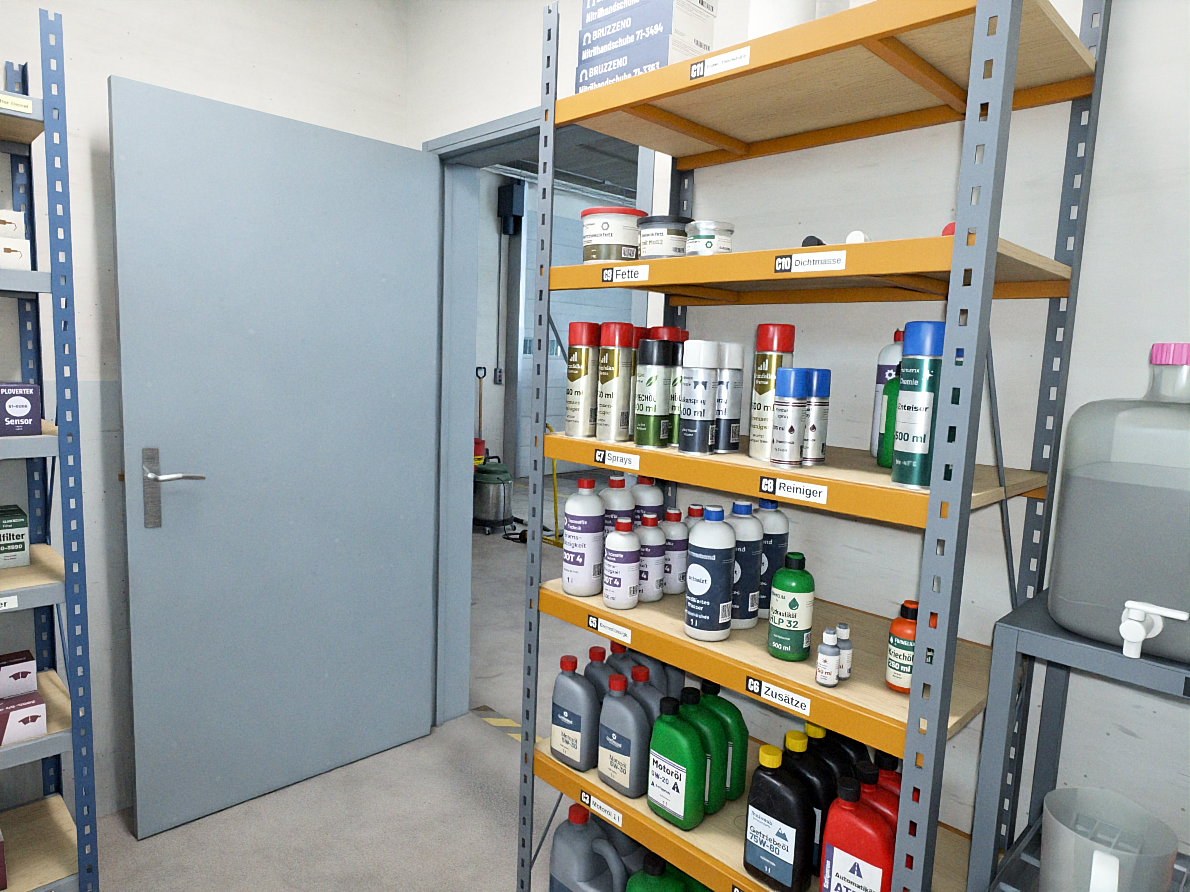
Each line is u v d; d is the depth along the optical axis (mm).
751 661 1258
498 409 8538
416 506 2643
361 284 2408
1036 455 1306
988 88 922
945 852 1362
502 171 8202
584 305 9154
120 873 2014
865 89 1299
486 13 2328
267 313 2217
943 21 974
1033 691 1344
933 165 1414
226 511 2202
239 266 2148
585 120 1534
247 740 2324
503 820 2309
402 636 2665
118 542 2198
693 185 1809
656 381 1377
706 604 1326
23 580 1732
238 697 2289
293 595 2371
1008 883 1140
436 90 2540
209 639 2211
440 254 2649
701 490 1844
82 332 2077
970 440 973
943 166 1401
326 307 2337
